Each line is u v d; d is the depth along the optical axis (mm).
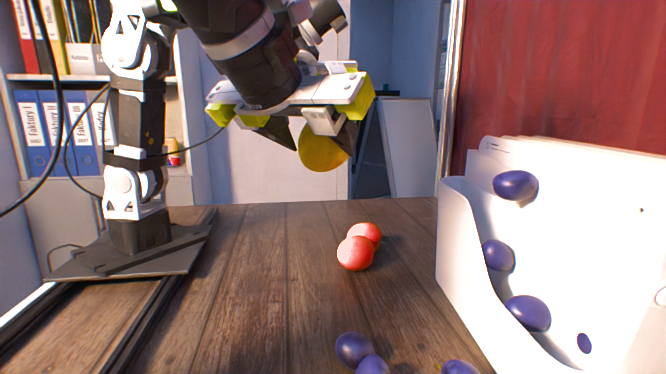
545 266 339
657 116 451
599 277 273
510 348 329
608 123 514
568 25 576
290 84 269
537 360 287
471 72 884
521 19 696
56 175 1286
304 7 297
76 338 414
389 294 512
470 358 385
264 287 529
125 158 527
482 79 837
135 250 560
